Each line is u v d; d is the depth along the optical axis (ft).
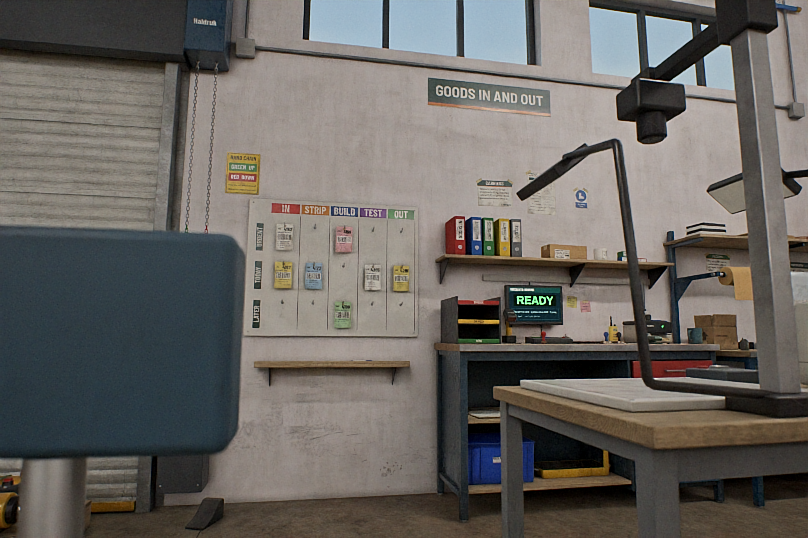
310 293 10.312
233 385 1.241
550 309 11.032
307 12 11.469
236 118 10.530
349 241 10.517
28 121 9.644
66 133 9.762
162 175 9.776
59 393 1.111
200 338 1.182
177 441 1.145
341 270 10.490
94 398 1.123
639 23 13.262
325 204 10.597
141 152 9.977
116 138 9.924
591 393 2.979
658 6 13.317
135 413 1.135
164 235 1.199
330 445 10.081
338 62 11.108
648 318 11.500
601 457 10.335
